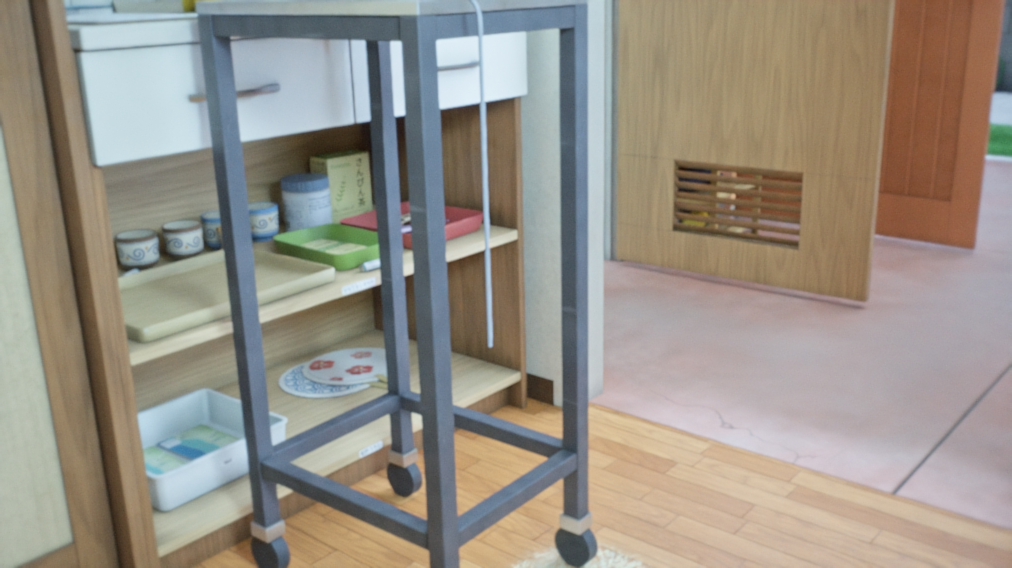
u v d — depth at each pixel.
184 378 2.028
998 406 2.118
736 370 2.342
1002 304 2.744
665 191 3.019
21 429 1.281
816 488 1.805
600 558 1.607
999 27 3.017
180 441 1.832
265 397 1.503
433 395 1.231
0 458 1.267
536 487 1.442
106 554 1.399
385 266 1.679
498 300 2.127
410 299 2.308
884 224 3.398
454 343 2.248
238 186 1.401
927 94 3.209
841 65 2.600
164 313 1.569
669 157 2.981
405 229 1.995
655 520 1.714
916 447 1.948
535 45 1.972
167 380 1.999
